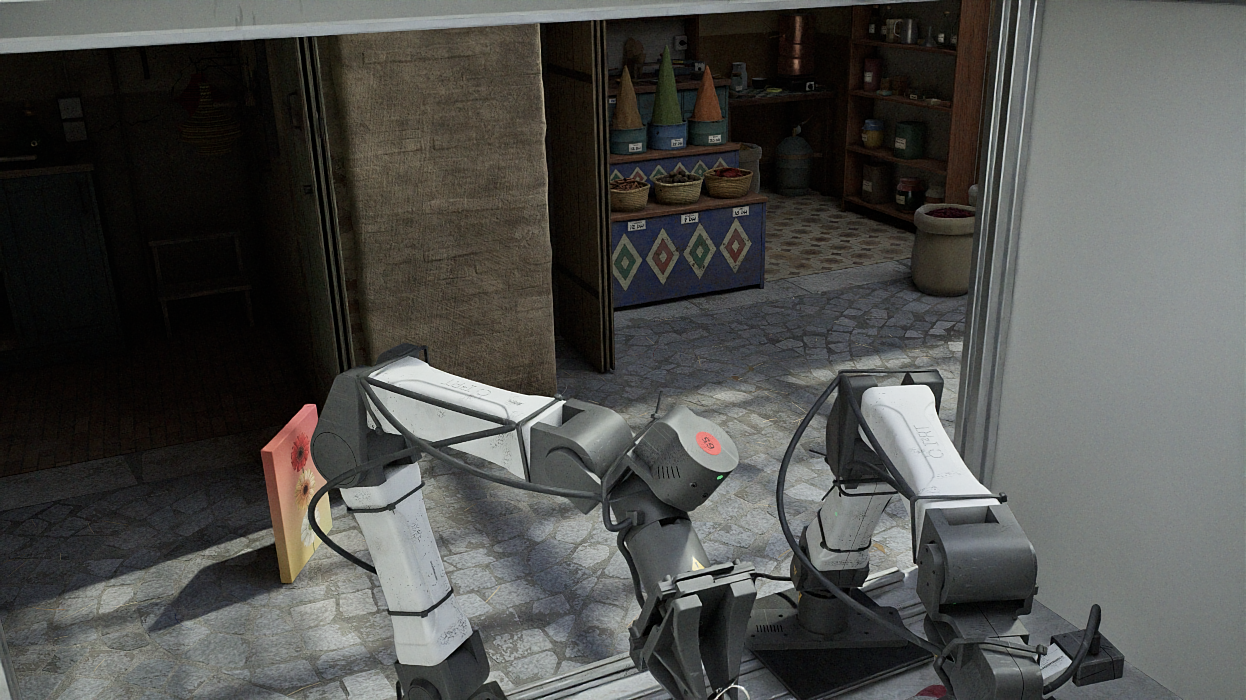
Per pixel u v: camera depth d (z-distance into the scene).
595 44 3.894
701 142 5.324
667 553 0.841
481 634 2.727
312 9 0.445
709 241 5.130
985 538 0.813
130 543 3.186
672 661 0.835
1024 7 1.239
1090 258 1.255
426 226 3.609
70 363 4.599
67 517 3.349
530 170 3.696
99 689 2.559
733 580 0.806
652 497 0.872
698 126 5.303
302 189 3.247
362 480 1.010
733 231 5.168
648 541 0.852
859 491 1.090
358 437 0.976
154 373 4.467
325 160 3.059
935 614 0.824
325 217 3.094
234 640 2.727
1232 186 1.078
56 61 4.731
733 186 5.115
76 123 4.662
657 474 0.848
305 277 3.786
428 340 3.743
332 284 3.182
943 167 5.969
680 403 4.059
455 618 1.074
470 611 2.822
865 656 1.289
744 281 5.287
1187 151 1.117
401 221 3.571
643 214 4.926
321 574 3.006
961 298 5.138
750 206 5.165
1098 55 1.196
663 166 5.207
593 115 3.962
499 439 0.917
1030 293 1.349
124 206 5.028
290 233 3.915
